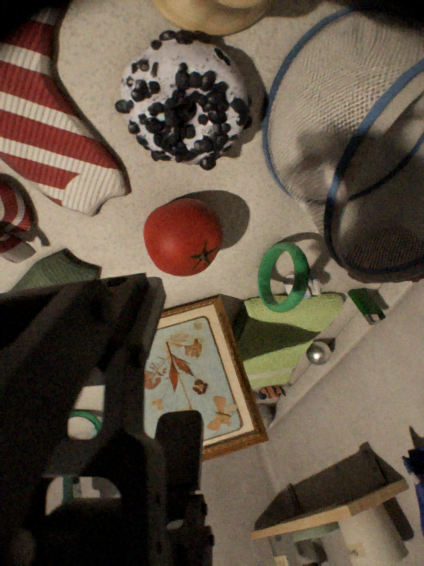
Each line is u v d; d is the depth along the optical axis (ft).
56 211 0.752
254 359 1.564
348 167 0.484
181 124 0.604
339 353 1.802
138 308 0.298
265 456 2.801
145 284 0.328
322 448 2.084
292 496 2.409
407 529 1.432
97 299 0.180
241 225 0.966
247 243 1.034
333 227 0.573
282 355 1.628
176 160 0.650
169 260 0.744
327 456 2.036
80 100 0.581
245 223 0.965
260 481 2.646
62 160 0.638
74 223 0.794
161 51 0.496
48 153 0.618
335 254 0.655
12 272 0.847
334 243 0.607
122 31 0.508
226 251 1.034
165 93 0.538
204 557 0.285
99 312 0.176
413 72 0.386
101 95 0.586
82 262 0.899
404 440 1.481
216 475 2.585
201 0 0.425
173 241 0.714
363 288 1.481
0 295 0.179
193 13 0.479
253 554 2.233
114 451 0.187
